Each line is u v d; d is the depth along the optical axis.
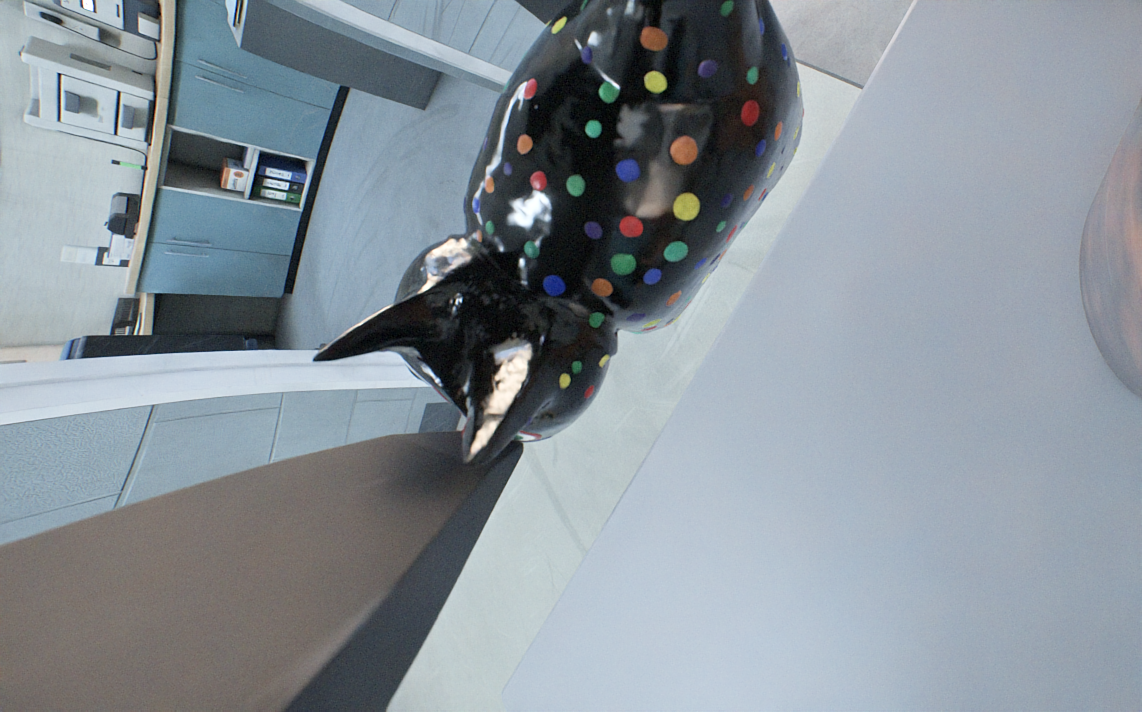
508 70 1.080
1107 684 0.103
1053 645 0.109
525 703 0.228
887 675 0.132
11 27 2.291
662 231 0.056
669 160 0.052
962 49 0.137
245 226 2.791
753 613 0.160
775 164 0.067
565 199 0.054
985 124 0.133
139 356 0.914
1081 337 0.115
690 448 0.180
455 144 1.760
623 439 1.163
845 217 0.155
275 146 2.690
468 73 1.138
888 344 0.145
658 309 0.066
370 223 2.252
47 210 2.584
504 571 1.414
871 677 0.134
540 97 0.052
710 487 0.174
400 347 0.053
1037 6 0.123
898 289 0.144
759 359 0.168
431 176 1.855
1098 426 0.110
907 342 0.142
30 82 2.370
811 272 0.160
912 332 0.141
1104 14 0.113
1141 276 0.052
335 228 2.663
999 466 0.124
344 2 0.746
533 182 0.054
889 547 0.138
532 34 1.068
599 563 0.201
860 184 0.153
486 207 0.058
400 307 0.052
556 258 0.058
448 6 0.885
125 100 2.270
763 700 0.153
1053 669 0.108
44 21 2.287
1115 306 0.071
